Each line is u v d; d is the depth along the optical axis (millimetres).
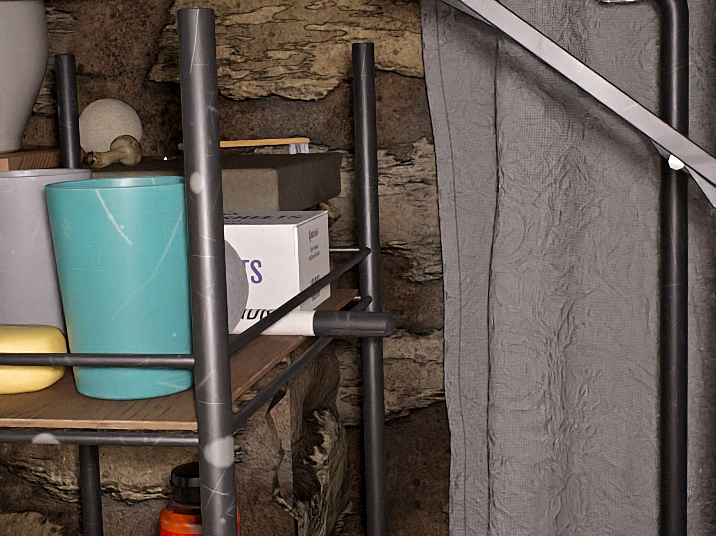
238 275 686
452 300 1385
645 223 1285
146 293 580
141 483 1225
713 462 1270
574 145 1275
